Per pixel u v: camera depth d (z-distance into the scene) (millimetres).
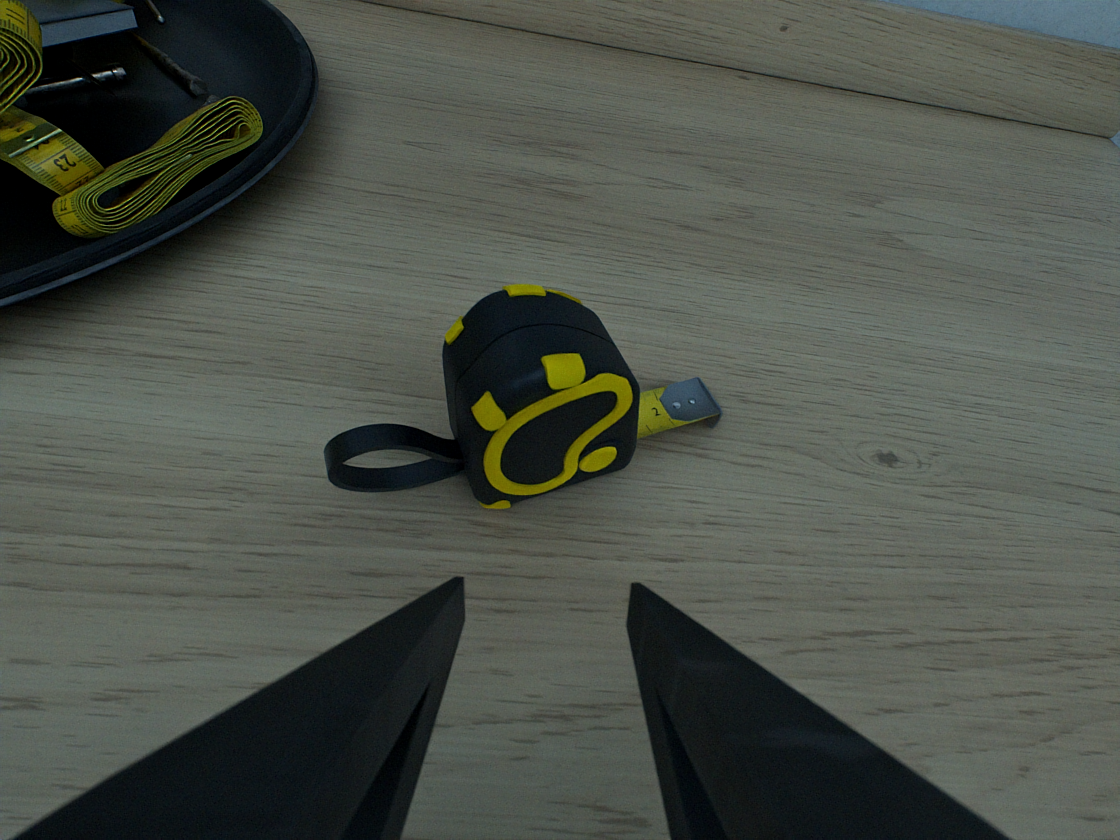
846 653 174
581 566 179
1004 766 161
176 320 215
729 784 54
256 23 352
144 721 138
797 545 195
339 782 52
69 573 156
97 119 280
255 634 153
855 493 213
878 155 398
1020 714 171
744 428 224
